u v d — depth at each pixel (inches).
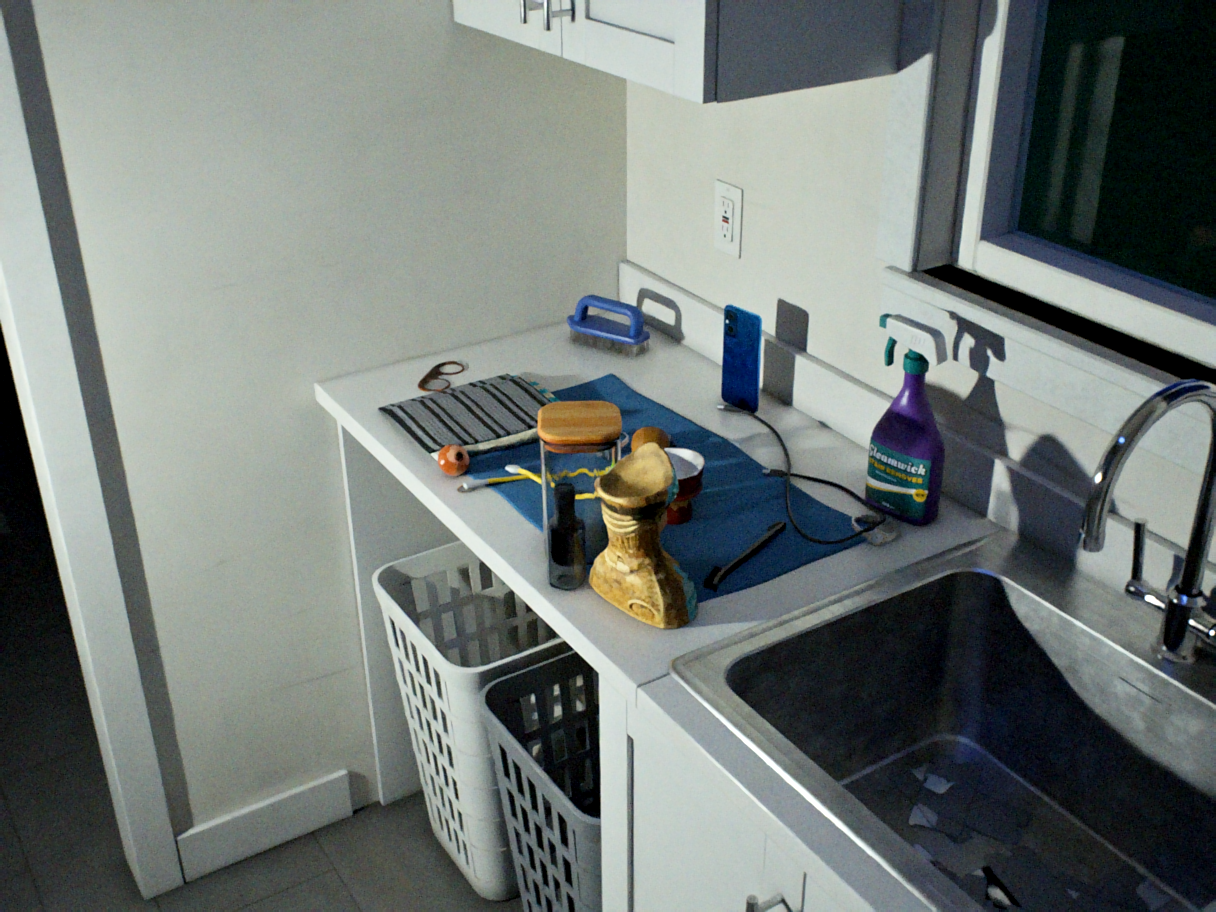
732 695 58.25
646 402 84.10
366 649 97.25
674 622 62.69
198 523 87.02
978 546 68.78
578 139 91.05
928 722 70.28
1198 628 58.77
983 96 68.37
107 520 82.91
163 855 94.99
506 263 91.83
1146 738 60.77
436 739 91.42
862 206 74.60
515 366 89.26
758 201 82.40
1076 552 66.67
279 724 96.73
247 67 77.34
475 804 89.92
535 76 87.46
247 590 90.94
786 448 78.28
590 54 70.55
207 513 87.08
